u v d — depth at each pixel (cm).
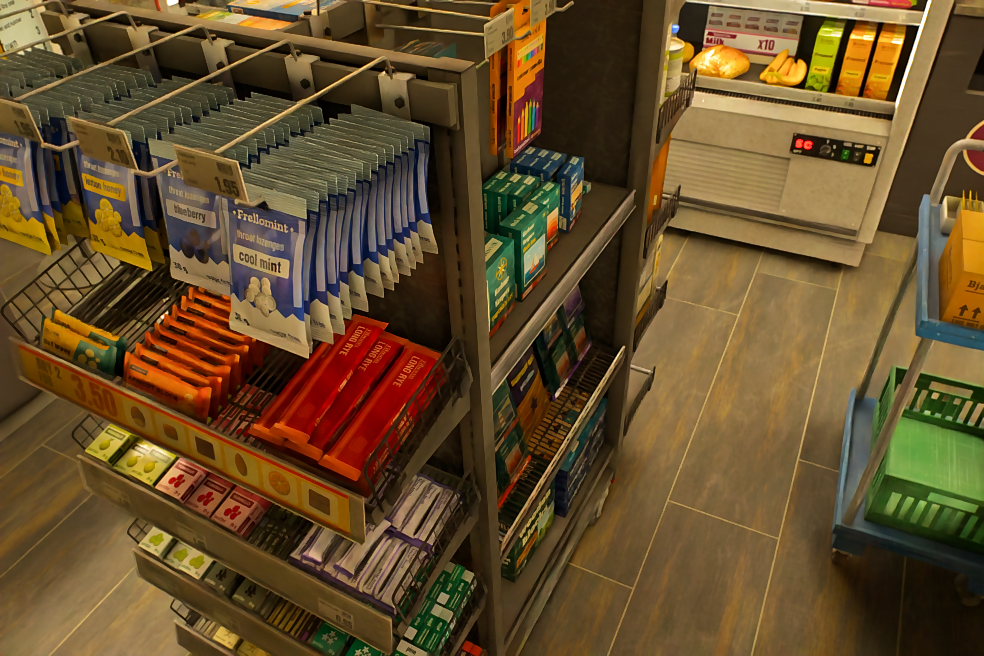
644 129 141.4
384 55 79.3
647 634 180.4
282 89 85.1
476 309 93.7
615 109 142.8
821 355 255.0
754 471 217.5
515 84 107.7
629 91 139.3
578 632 181.3
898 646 176.3
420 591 104.2
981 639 177.0
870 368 203.4
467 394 103.5
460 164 81.3
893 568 192.0
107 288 119.1
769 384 245.0
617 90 140.3
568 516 180.2
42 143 71.9
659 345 261.5
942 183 173.3
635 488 214.1
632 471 218.9
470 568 135.0
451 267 91.2
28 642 183.6
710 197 292.6
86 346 104.2
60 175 83.7
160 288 126.9
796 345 259.4
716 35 297.0
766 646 177.2
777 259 299.5
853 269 292.7
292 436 86.2
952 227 161.5
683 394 242.6
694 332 266.3
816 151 262.9
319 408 87.9
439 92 74.9
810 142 262.0
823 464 218.8
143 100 83.3
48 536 207.5
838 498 183.1
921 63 233.3
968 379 244.0
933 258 156.1
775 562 194.4
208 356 100.0
